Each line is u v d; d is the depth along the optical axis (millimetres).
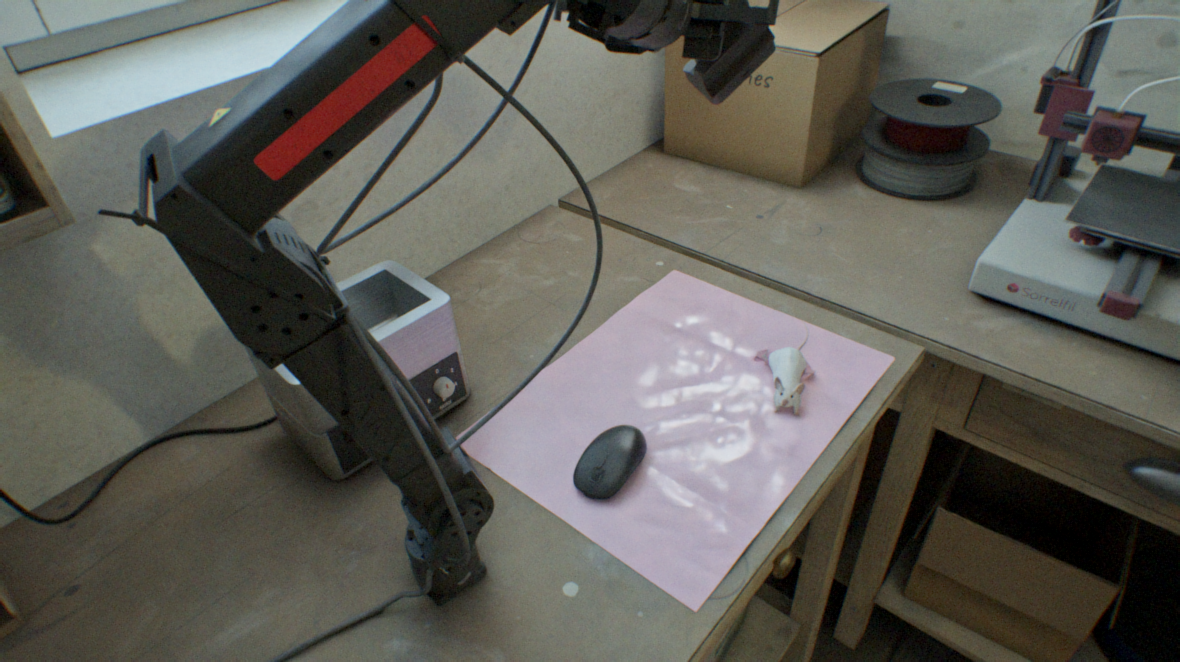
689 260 1093
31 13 792
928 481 1558
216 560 720
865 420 822
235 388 919
